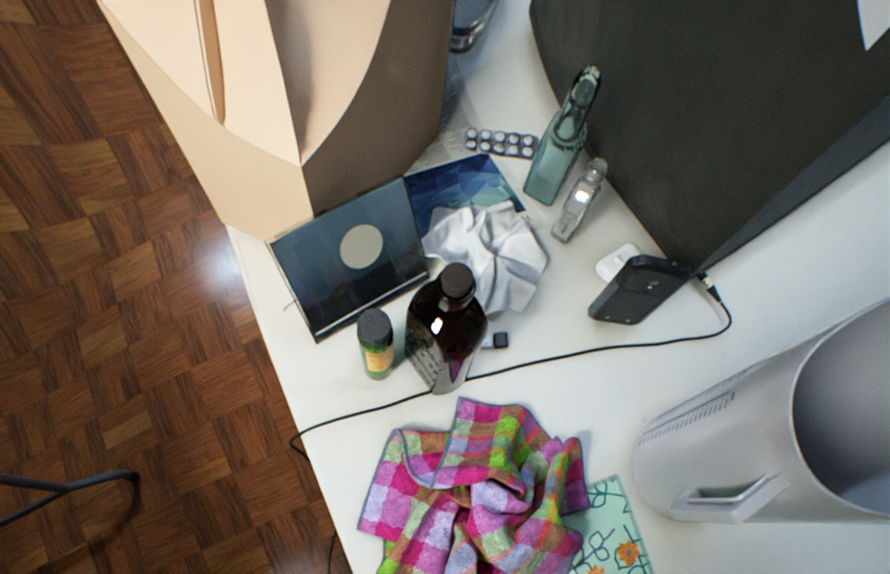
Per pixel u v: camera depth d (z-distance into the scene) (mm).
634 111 424
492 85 520
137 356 1245
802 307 512
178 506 1231
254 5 299
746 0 348
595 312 487
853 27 318
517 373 507
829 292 512
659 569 501
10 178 1261
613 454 505
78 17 1274
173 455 1236
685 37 377
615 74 431
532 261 508
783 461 273
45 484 974
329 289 463
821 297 512
